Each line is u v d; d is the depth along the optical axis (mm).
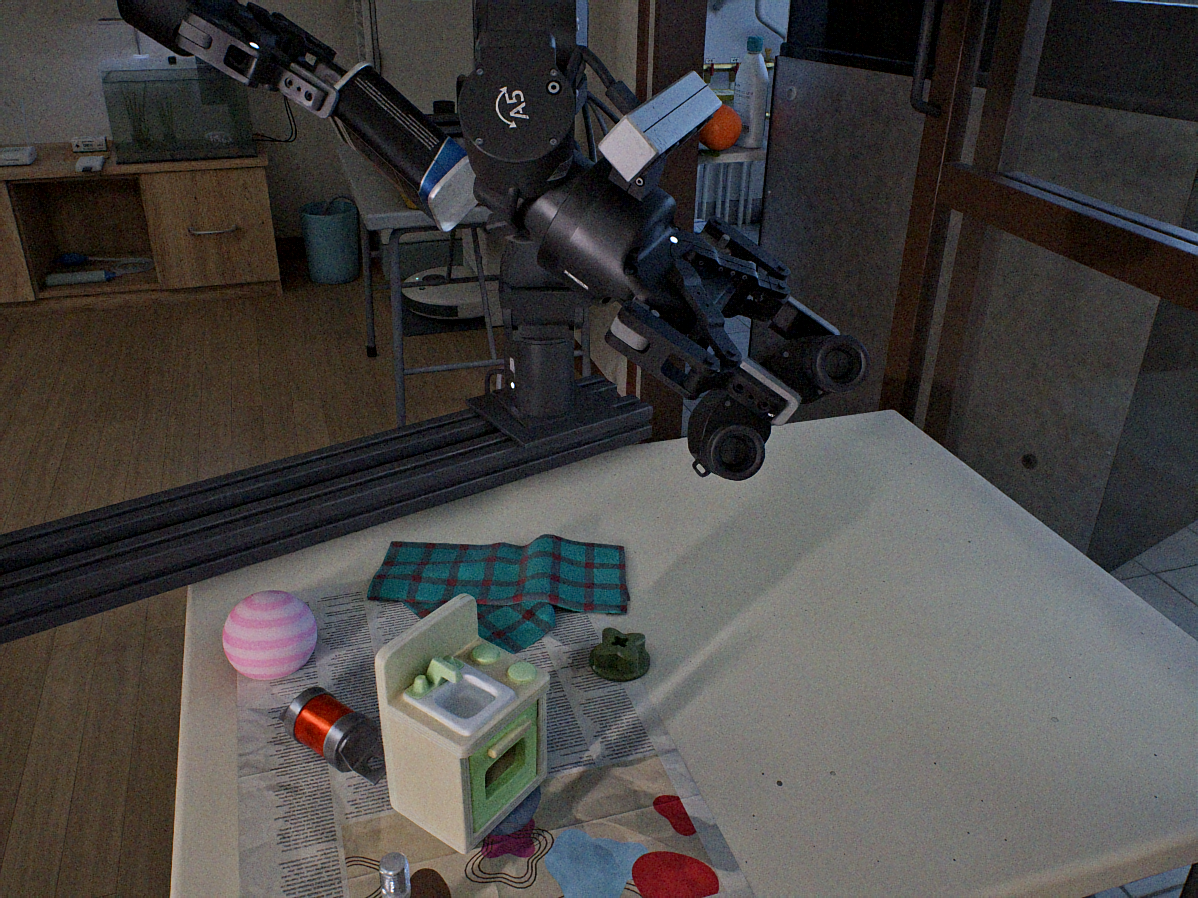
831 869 637
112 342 2987
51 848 1397
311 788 689
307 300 3321
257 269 3271
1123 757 724
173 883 625
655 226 552
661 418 2422
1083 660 817
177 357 2895
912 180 1956
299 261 3678
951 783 701
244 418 2561
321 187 3622
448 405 2641
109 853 1390
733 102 2346
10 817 1443
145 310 3222
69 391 2688
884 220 2034
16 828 1426
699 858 643
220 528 898
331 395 2686
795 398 536
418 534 968
